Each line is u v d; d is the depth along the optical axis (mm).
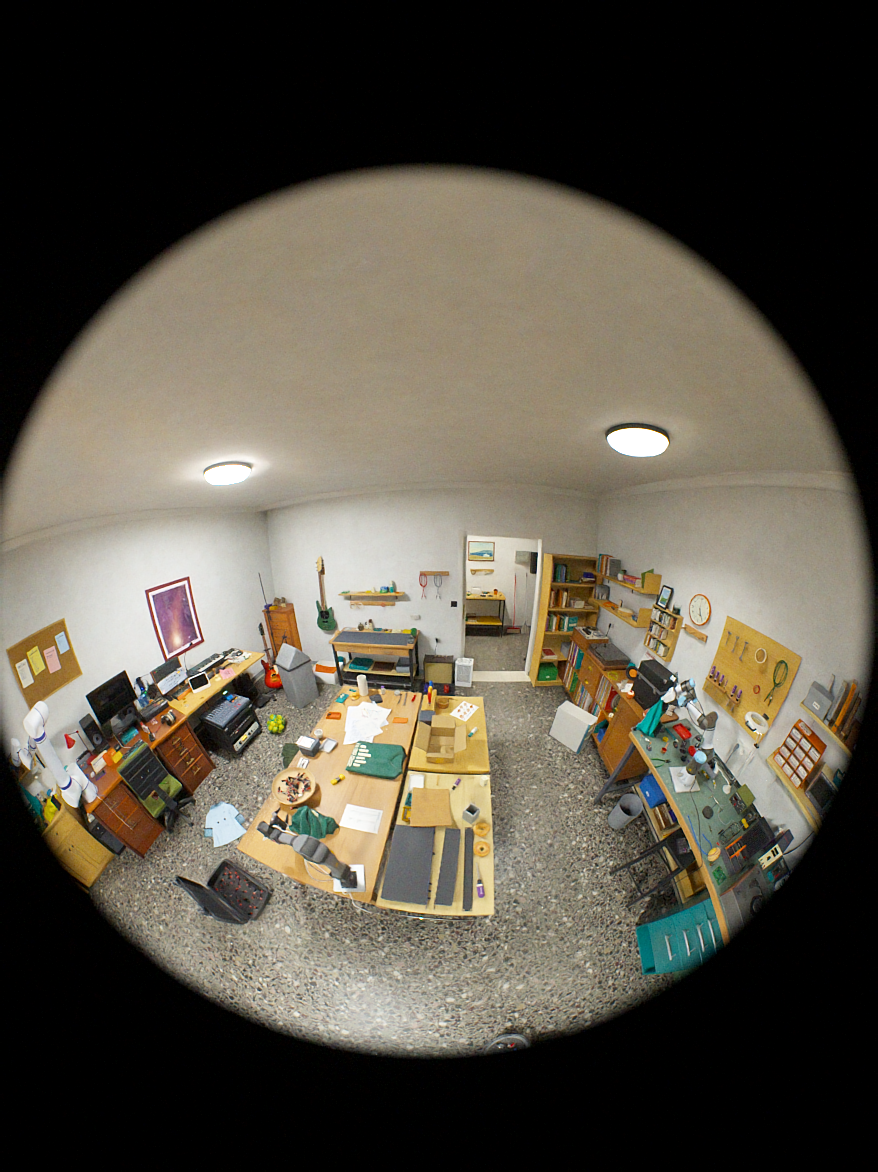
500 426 1176
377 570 3462
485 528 3117
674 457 906
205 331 178
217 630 2737
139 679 1413
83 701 640
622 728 1659
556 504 2886
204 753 1638
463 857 827
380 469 2215
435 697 2036
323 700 3164
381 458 1846
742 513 675
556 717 2351
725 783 537
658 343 212
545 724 2631
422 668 3868
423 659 3815
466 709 1955
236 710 2059
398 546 3324
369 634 3502
